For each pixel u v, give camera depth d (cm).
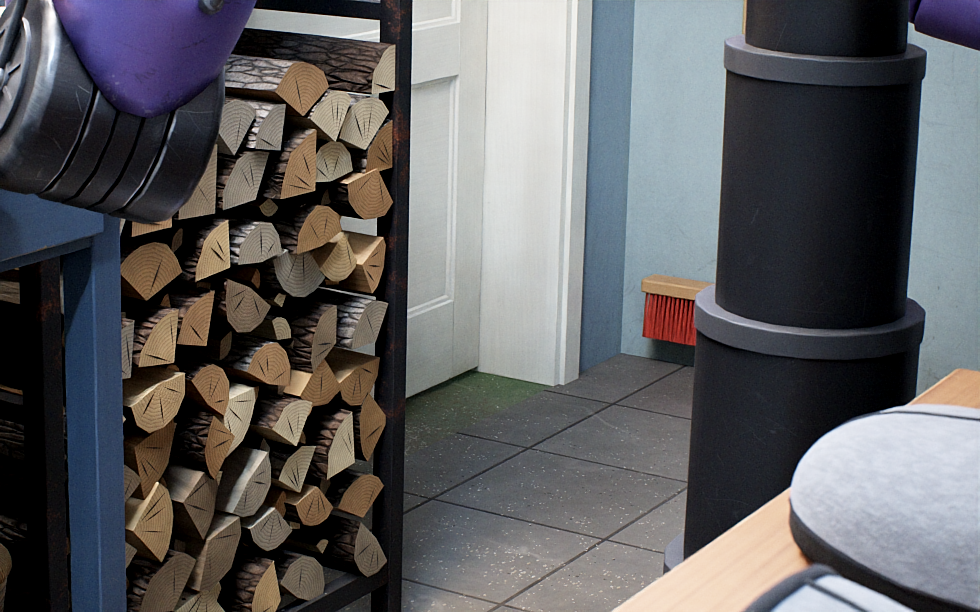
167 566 240.2
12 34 116.3
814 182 130.7
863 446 59.3
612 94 391.4
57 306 217.0
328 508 266.5
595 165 389.9
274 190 246.4
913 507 57.0
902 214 133.0
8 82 116.6
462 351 390.9
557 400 380.6
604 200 395.0
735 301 135.9
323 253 259.0
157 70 113.6
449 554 308.5
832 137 129.8
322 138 254.2
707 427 138.1
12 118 115.2
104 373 202.6
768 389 133.7
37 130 113.4
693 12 387.0
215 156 236.3
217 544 246.9
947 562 55.8
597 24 382.6
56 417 219.5
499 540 314.0
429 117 371.6
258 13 326.7
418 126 369.1
